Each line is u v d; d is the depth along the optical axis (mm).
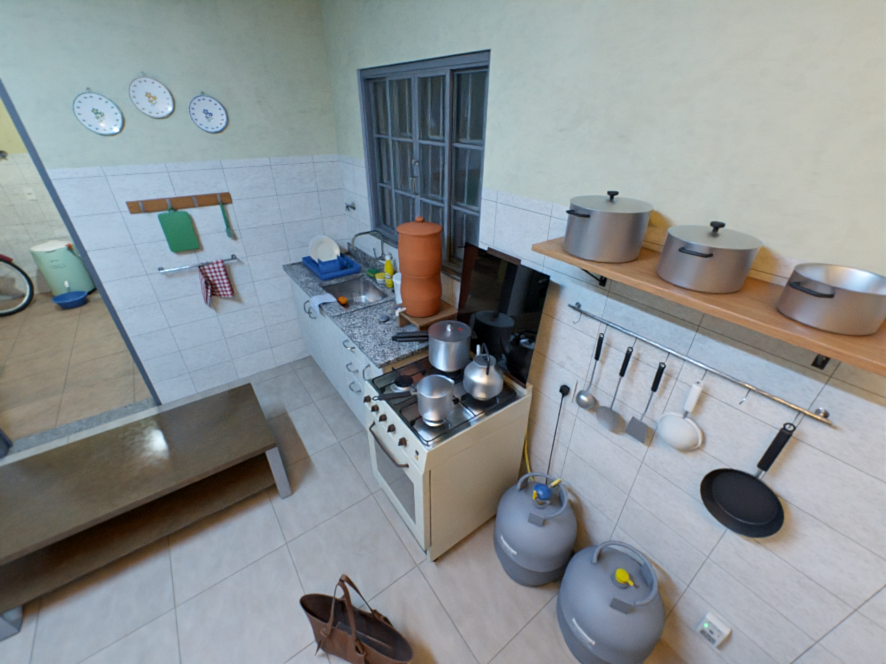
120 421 2658
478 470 1684
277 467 2018
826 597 1047
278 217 2747
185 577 1783
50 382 3022
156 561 1844
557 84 1245
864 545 944
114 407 2781
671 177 1053
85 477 1743
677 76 973
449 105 1738
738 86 883
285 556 1872
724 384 1099
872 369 650
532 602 1709
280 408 2792
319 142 2701
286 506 2106
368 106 2340
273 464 1994
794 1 774
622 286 1268
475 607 1689
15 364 3226
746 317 778
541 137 1354
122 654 1531
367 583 1770
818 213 837
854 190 784
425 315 1930
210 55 2167
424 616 1657
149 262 2402
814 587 1065
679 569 1420
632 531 1555
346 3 2122
